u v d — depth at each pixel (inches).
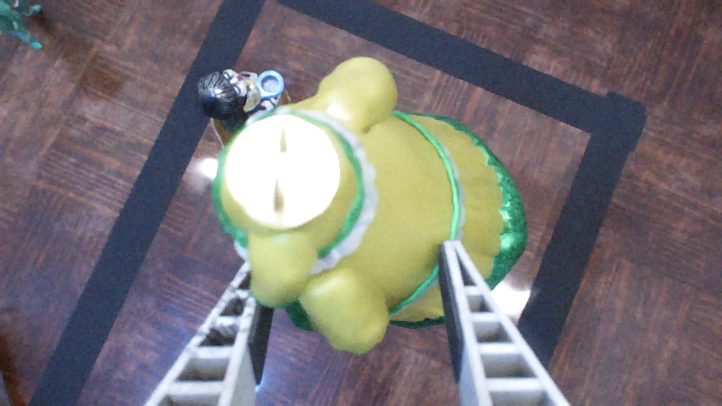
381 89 4.63
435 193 5.22
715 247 18.25
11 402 17.63
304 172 2.42
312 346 17.85
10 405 17.57
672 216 18.40
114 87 19.07
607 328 17.90
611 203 18.46
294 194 2.42
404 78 19.08
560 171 18.62
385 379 17.70
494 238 7.14
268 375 17.72
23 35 18.32
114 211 18.47
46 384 17.69
